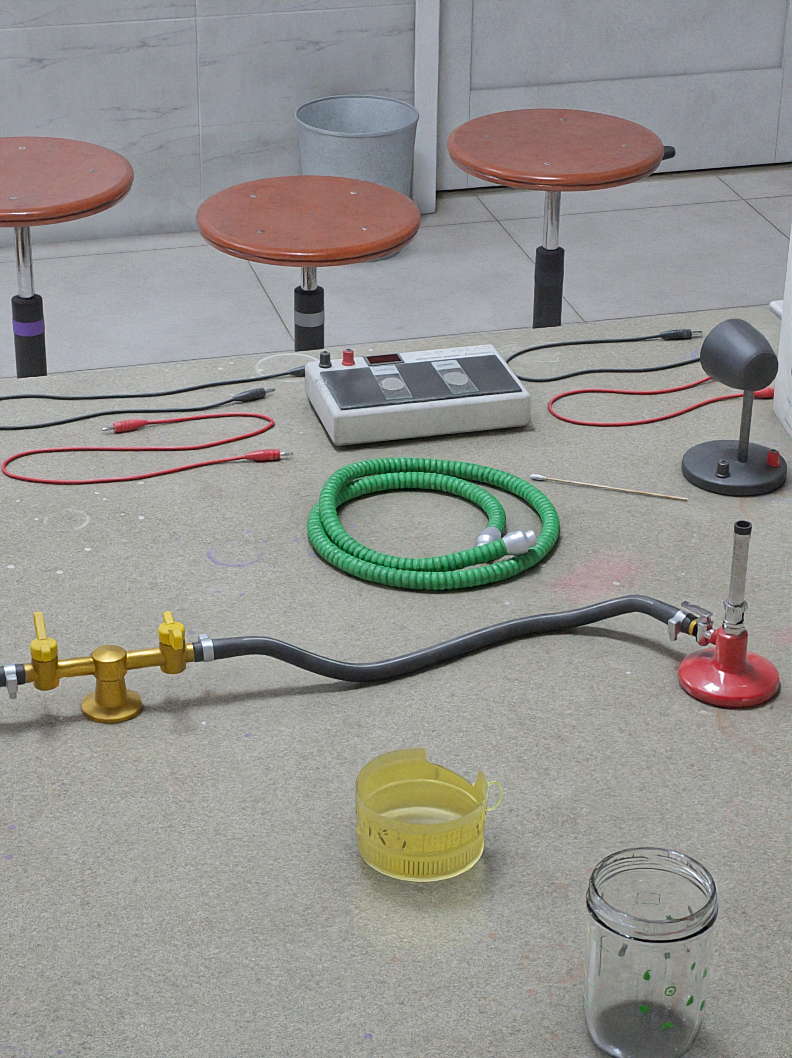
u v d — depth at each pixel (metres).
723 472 2.147
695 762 1.755
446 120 5.257
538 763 1.751
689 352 2.440
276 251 3.595
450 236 5.097
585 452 2.225
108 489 2.144
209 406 2.300
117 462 2.194
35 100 4.875
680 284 4.864
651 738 1.783
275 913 1.585
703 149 5.464
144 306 4.723
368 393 2.237
